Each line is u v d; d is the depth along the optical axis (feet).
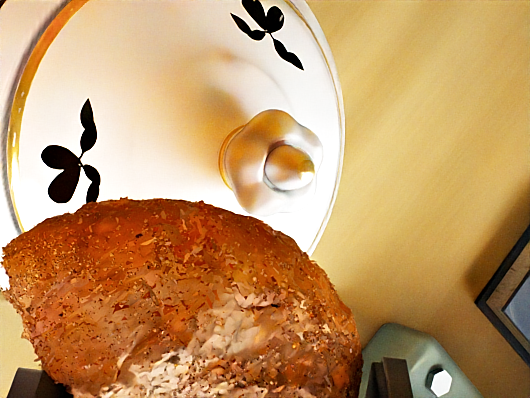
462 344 1.737
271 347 0.871
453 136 1.683
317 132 1.153
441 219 1.690
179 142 1.045
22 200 1.044
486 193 1.725
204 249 0.859
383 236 1.642
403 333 1.609
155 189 1.048
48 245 0.863
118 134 1.040
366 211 1.623
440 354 1.588
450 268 1.709
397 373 0.921
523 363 1.802
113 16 1.047
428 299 1.695
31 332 0.849
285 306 0.874
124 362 0.844
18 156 1.037
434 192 1.678
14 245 0.879
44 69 1.035
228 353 0.861
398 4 1.608
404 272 1.668
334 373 0.902
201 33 1.072
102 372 0.842
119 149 1.041
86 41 1.038
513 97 1.729
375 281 1.645
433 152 1.668
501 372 1.782
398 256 1.659
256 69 1.090
